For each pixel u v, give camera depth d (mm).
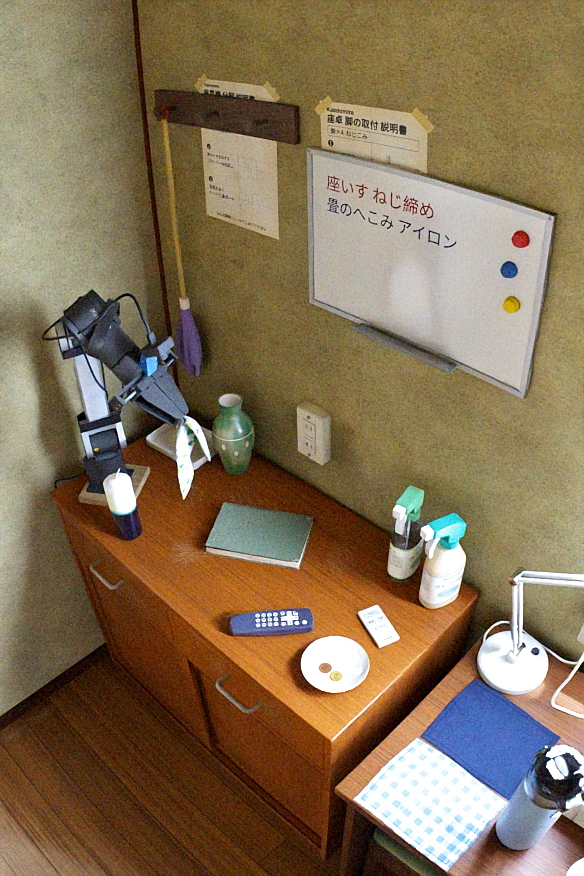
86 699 1976
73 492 1588
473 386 1119
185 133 1304
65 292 1443
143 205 1483
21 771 1774
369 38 902
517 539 1211
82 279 1460
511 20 738
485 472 1192
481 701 1168
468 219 952
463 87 847
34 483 1613
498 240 934
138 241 1522
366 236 1109
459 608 1309
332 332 1301
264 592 1356
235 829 1663
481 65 808
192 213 1421
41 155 1239
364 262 1142
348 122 1019
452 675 1216
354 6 885
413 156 970
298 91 1052
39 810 1682
